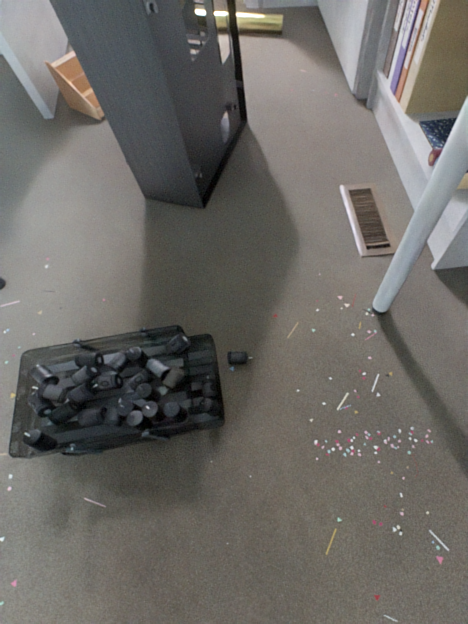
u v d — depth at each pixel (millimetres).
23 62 983
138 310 818
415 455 686
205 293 843
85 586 581
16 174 1009
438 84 911
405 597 584
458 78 904
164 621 563
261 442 691
